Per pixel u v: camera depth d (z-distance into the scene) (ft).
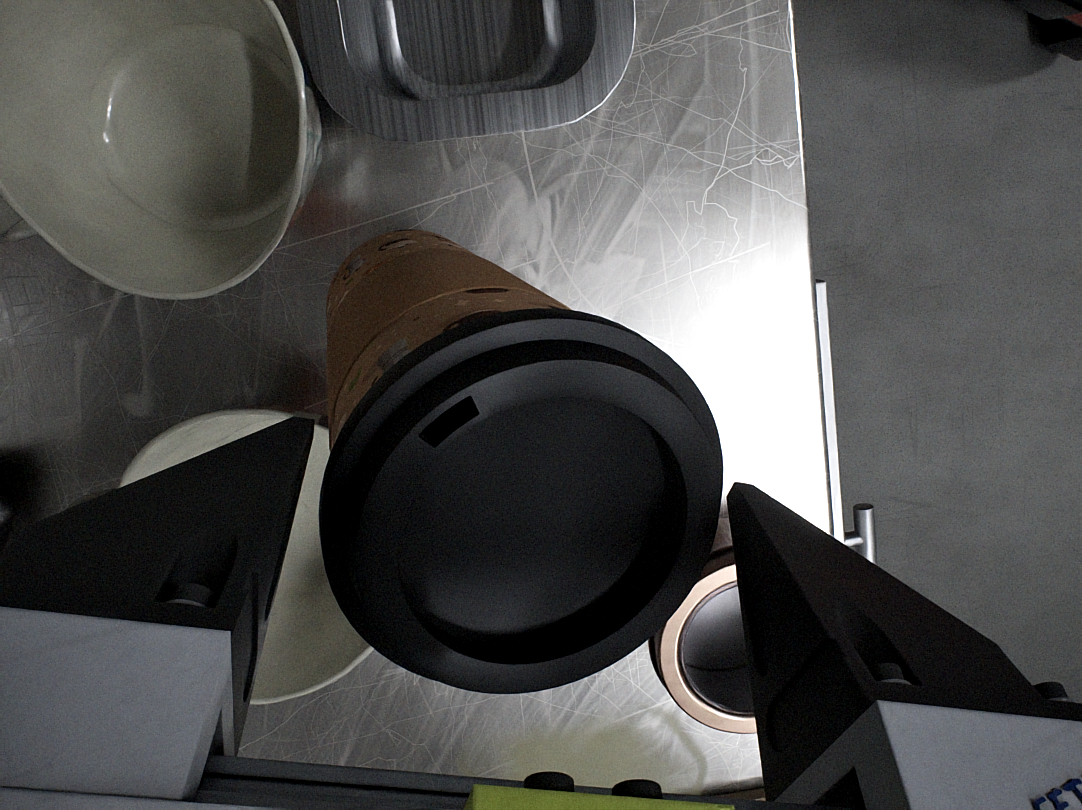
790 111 1.158
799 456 1.260
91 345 1.163
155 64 1.076
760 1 1.127
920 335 4.303
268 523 0.425
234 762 0.354
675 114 1.149
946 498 4.494
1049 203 4.207
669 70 1.137
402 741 1.314
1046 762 0.384
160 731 0.308
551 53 1.110
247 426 1.161
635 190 1.166
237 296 1.162
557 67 1.102
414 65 1.107
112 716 0.308
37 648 0.320
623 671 1.314
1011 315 4.312
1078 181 4.194
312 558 1.224
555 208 1.165
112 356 1.168
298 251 1.155
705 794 1.367
